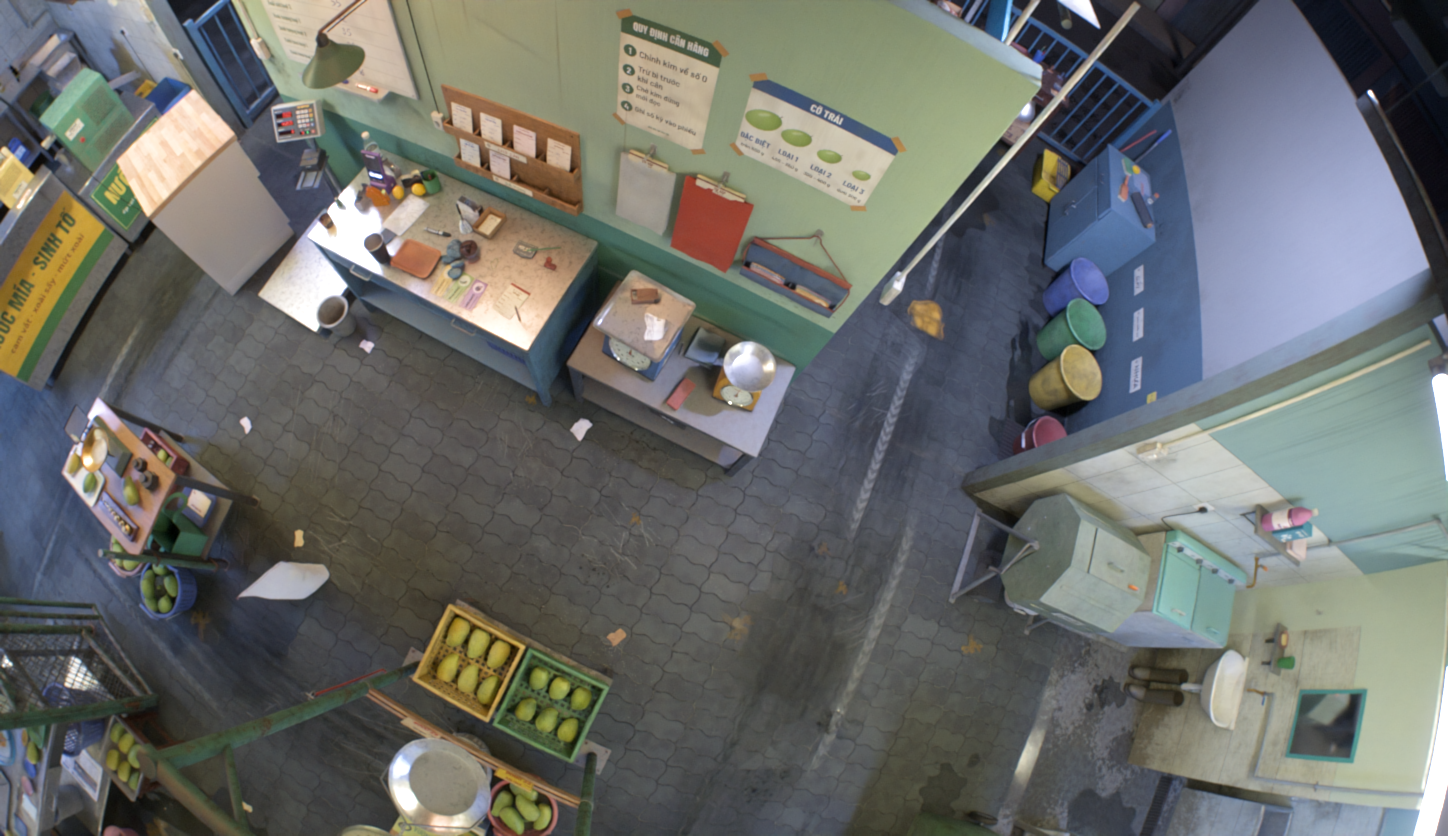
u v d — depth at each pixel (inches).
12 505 77.55
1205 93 109.83
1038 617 118.01
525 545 105.81
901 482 122.89
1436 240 16.47
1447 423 14.70
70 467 62.79
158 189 76.98
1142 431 74.23
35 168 105.26
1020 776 104.63
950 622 114.50
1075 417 132.24
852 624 111.24
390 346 113.11
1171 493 83.89
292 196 119.96
